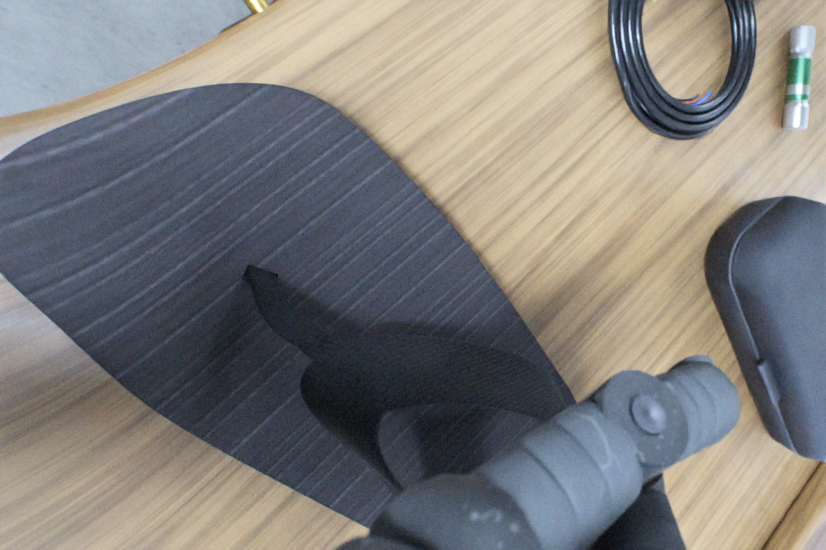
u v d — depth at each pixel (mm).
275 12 174
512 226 235
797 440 339
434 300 206
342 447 196
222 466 188
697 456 336
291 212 174
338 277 186
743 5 279
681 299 304
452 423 218
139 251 154
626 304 281
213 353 168
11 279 144
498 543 55
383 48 194
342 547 52
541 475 63
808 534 389
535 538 58
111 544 176
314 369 158
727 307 303
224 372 171
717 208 307
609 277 271
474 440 225
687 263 301
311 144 174
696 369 89
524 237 240
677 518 336
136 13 788
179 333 162
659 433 75
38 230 144
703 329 319
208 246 163
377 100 196
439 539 52
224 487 190
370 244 190
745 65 287
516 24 220
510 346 227
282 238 174
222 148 160
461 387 173
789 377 305
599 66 246
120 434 171
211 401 170
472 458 225
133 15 787
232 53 169
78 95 772
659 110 259
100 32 775
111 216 149
